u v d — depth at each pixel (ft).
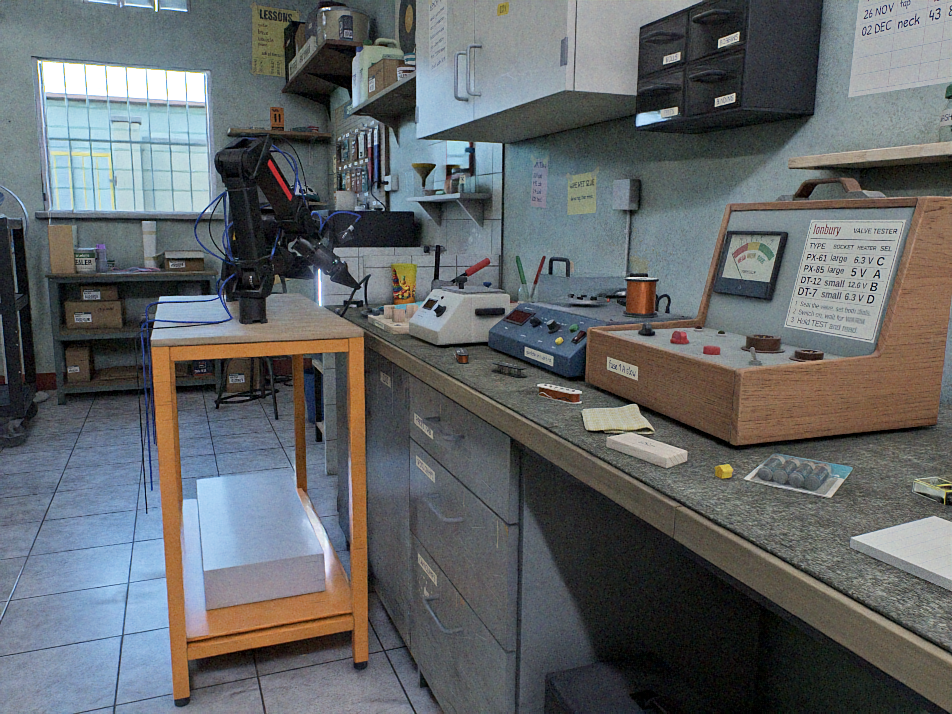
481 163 8.535
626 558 4.015
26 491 9.663
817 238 3.330
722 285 3.835
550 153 7.048
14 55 14.328
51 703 5.427
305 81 14.700
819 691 4.357
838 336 3.135
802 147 4.258
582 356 3.960
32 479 10.111
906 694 1.711
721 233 3.930
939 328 2.971
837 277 3.190
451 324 4.963
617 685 3.711
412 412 5.204
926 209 2.850
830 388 2.839
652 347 3.235
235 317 6.072
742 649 4.435
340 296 10.032
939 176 3.512
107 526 8.576
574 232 6.709
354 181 13.959
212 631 5.476
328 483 10.048
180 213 15.735
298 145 16.481
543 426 3.105
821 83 4.112
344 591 6.085
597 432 3.001
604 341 3.626
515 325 4.713
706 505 2.229
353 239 10.369
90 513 8.954
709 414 2.880
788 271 3.465
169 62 15.306
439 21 6.703
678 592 4.185
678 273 5.362
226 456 11.169
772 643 4.689
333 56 12.468
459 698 4.600
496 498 3.882
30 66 14.450
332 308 7.263
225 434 12.321
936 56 3.491
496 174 8.165
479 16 5.868
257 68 15.924
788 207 3.520
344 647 6.171
